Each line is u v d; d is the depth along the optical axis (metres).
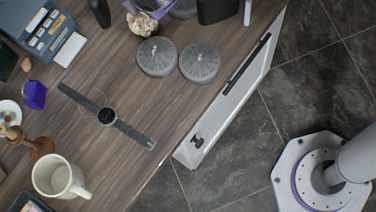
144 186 0.862
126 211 0.859
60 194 0.770
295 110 1.665
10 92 0.938
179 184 1.611
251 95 1.693
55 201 0.861
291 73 1.709
